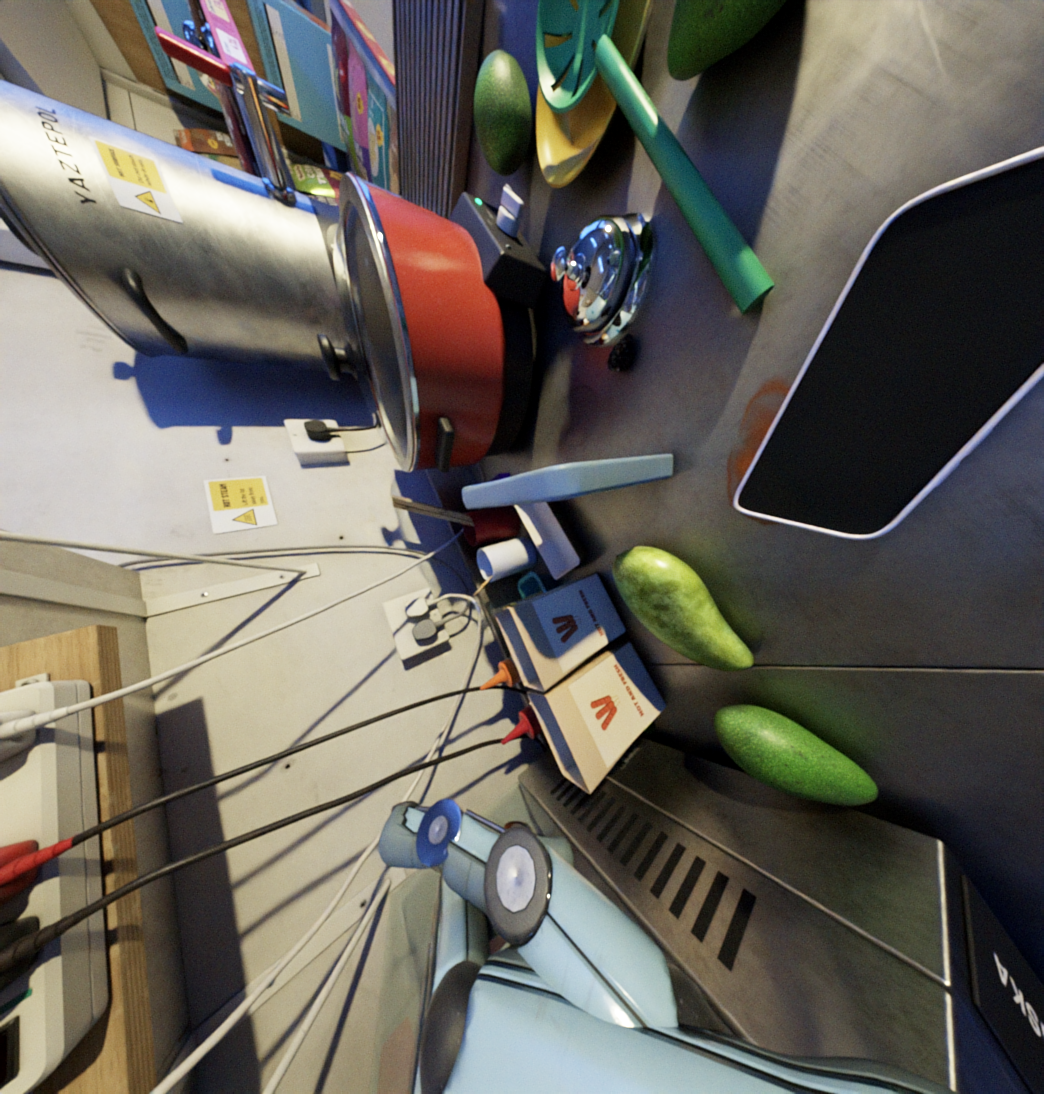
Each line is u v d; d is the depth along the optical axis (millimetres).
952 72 98
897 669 152
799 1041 111
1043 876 132
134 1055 158
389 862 91
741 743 192
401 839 93
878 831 161
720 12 117
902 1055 100
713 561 219
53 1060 135
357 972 285
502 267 236
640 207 191
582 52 179
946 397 112
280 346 418
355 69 562
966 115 98
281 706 343
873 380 126
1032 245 92
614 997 54
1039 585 112
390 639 424
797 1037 112
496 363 270
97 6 556
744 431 178
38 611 231
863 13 108
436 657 441
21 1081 129
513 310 275
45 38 424
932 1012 105
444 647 453
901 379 120
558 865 78
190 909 260
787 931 140
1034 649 117
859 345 126
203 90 612
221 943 259
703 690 263
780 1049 111
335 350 279
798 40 122
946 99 100
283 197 346
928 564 133
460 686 412
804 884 154
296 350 432
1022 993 120
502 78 207
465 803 380
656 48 161
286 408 509
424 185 387
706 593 206
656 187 180
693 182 148
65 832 163
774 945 138
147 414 412
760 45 131
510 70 207
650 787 264
